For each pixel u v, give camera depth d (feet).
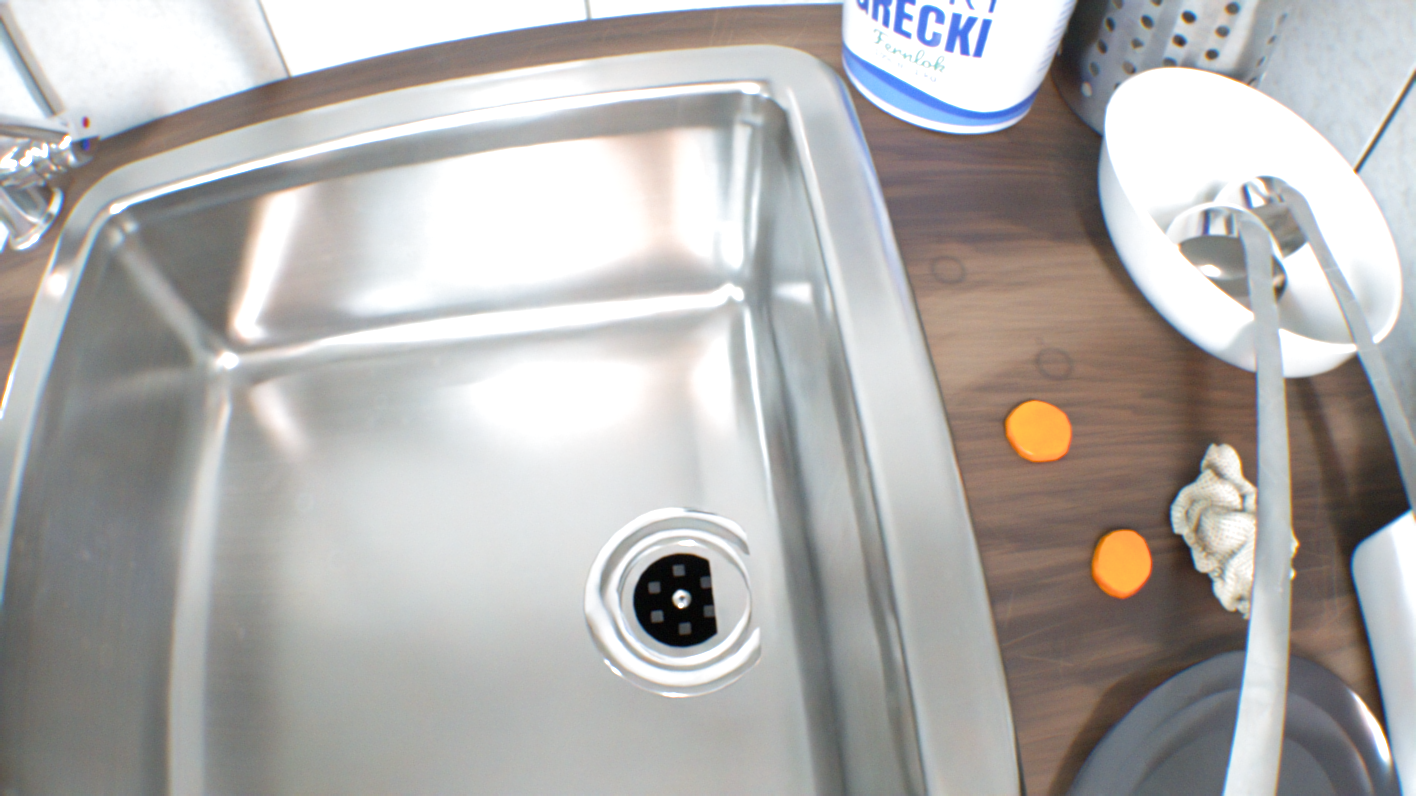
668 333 1.793
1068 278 1.182
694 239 1.690
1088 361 1.114
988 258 1.196
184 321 1.605
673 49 1.423
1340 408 1.083
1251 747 0.632
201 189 1.338
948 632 0.935
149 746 1.257
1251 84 1.131
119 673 1.224
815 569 1.416
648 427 1.693
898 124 1.329
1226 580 0.921
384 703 1.422
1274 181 1.008
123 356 1.376
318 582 1.529
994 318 1.145
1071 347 1.125
